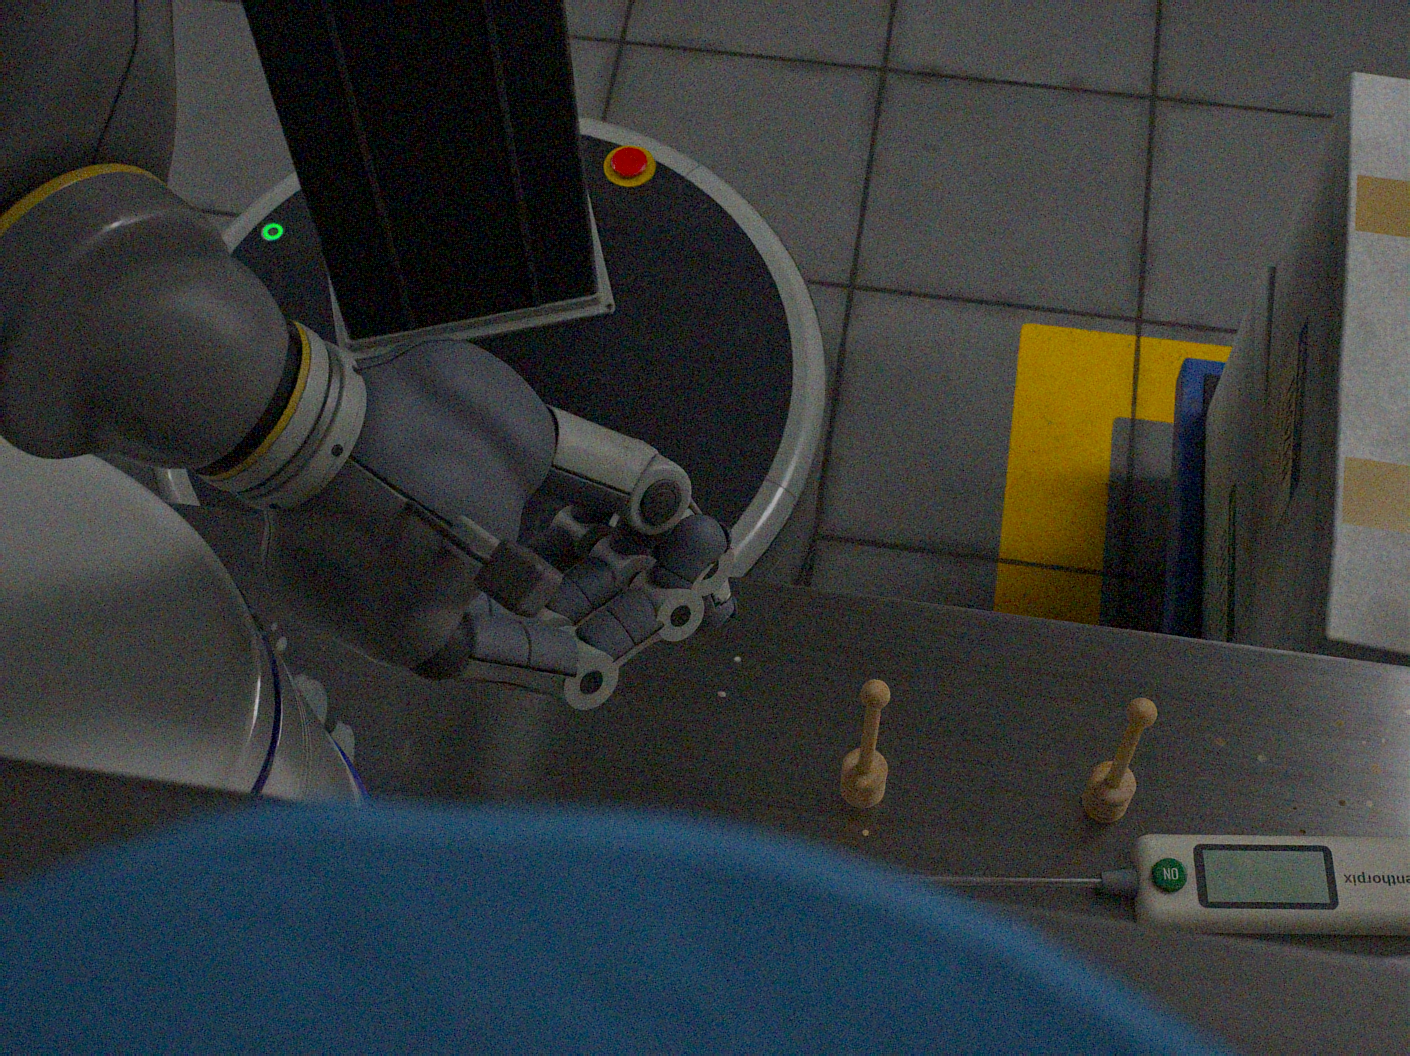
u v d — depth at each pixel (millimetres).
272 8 1361
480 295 1696
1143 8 2246
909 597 1892
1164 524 1923
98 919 107
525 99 1495
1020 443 1972
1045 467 1958
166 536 728
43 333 551
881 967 105
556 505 1651
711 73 2217
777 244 1782
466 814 113
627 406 1697
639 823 112
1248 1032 290
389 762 914
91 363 571
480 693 930
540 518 1645
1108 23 2237
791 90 2202
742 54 2230
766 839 112
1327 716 912
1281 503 1389
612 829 110
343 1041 105
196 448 605
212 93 2224
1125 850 884
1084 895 874
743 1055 104
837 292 2067
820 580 1904
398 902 107
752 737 915
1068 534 1921
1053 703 919
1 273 544
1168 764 903
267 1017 105
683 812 898
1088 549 1912
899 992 104
